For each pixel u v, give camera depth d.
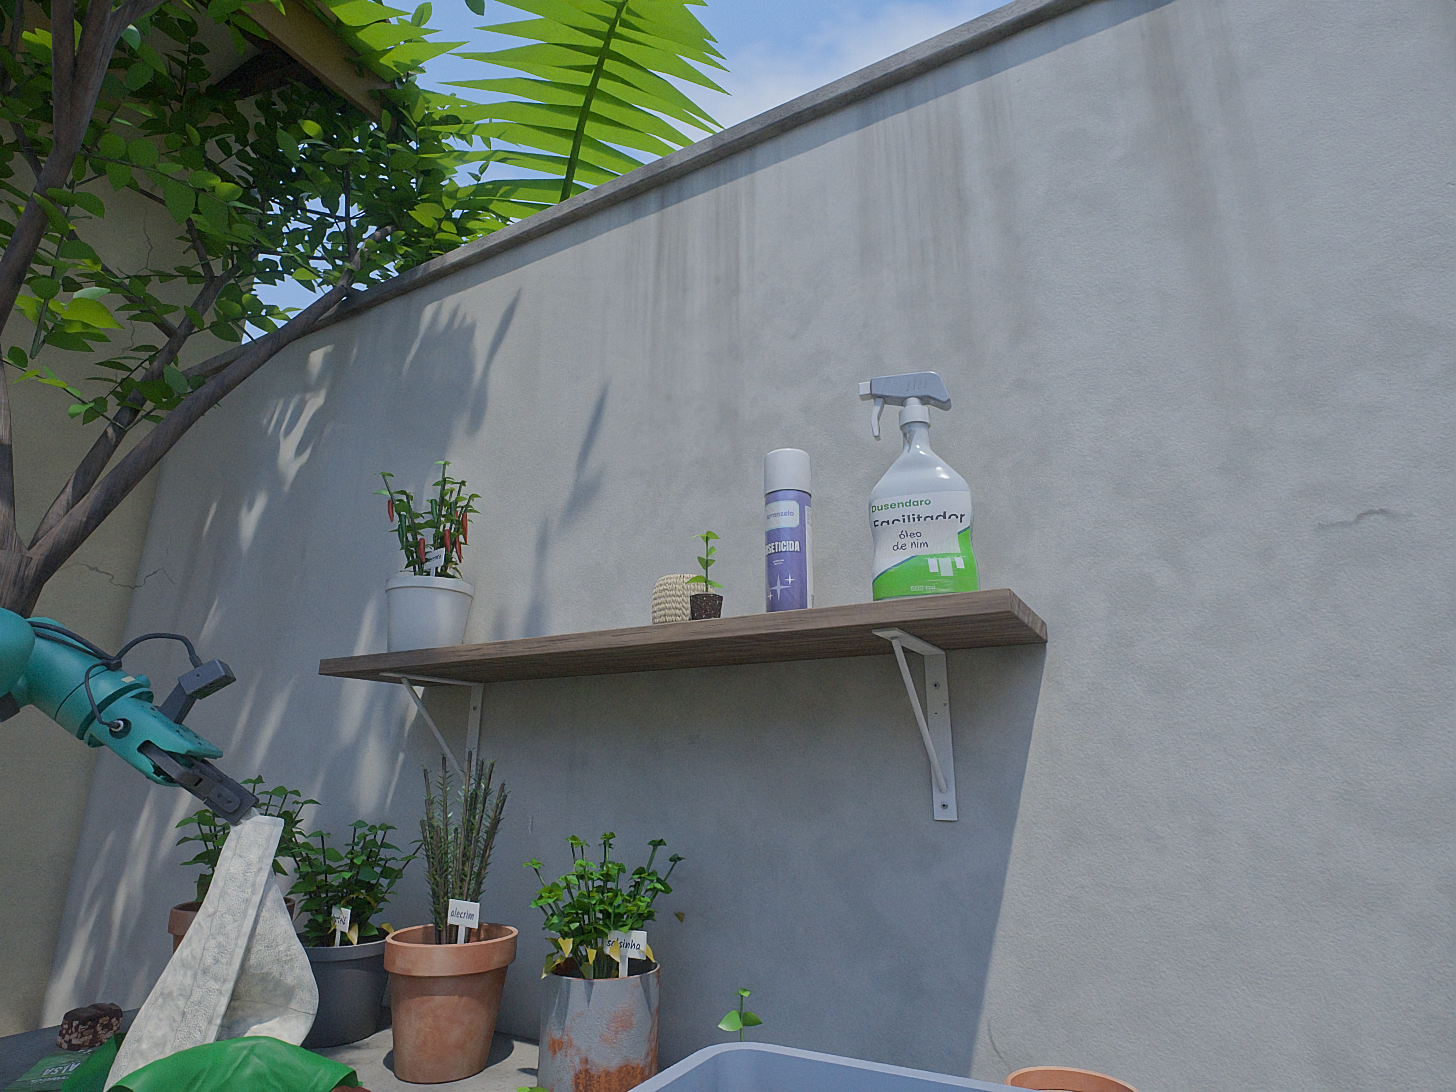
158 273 1.835
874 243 1.068
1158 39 0.937
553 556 1.223
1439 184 0.760
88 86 1.037
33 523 1.731
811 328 1.085
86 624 1.789
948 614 0.704
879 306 1.039
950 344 0.975
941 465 0.823
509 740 1.176
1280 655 0.732
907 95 1.100
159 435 1.356
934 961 0.815
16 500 1.711
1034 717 0.824
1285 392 0.782
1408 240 0.762
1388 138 0.791
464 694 1.246
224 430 1.845
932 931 0.823
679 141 1.947
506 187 2.025
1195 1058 0.692
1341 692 0.703
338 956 0.996
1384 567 0.710
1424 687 0.676
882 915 0.852
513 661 0.991
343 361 1.660
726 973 0.922
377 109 2.005
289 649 1.507
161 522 1.890
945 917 0.820
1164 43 0.932
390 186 1.885
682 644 0.855
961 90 1.058
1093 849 0.769
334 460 1.587
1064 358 0.900
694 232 1.241
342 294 1.639
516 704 1.186
